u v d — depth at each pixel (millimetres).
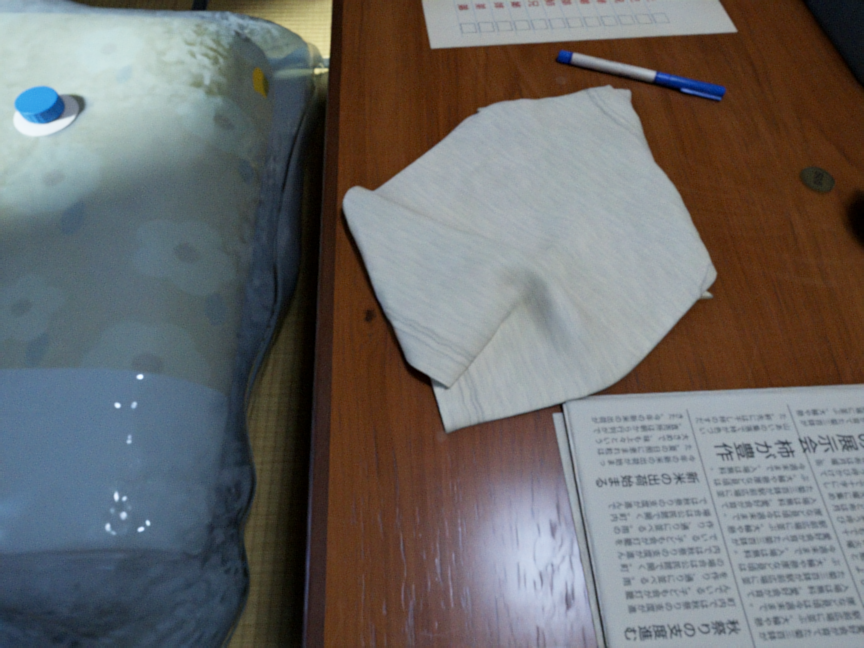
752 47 503
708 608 276
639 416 324
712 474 309
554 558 289
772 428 323
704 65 488
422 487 305
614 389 336
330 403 328
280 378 764
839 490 306
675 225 376
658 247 373
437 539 292
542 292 338
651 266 371
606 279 365
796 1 540
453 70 476
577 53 478
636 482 305
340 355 342
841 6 496
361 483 305
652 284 365
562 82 472
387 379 335
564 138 408
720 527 295
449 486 306
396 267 354
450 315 327
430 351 324
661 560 286
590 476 306
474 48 491
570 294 359
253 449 716
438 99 457
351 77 468
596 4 528
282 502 685
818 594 280
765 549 290
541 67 481
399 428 321
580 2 528
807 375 344
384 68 475
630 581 281
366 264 362
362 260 377
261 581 641
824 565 287
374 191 400
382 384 334
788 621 274
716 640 269
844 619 275
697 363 346
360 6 517
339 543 290
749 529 295
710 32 511
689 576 283
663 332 350
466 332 326
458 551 289
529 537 294
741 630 271
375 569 284
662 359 347
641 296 360
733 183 421
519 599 279
